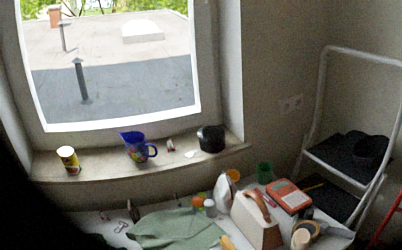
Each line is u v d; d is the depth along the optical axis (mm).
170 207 751
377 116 984
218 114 1175
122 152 863
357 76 1094
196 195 848
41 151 683
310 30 1167
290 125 1165
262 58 1035
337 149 1027
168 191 839
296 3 1107
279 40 1074
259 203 598
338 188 969
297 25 1121
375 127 987
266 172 912
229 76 1083
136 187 763
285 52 1098
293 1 1097
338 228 587
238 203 678
